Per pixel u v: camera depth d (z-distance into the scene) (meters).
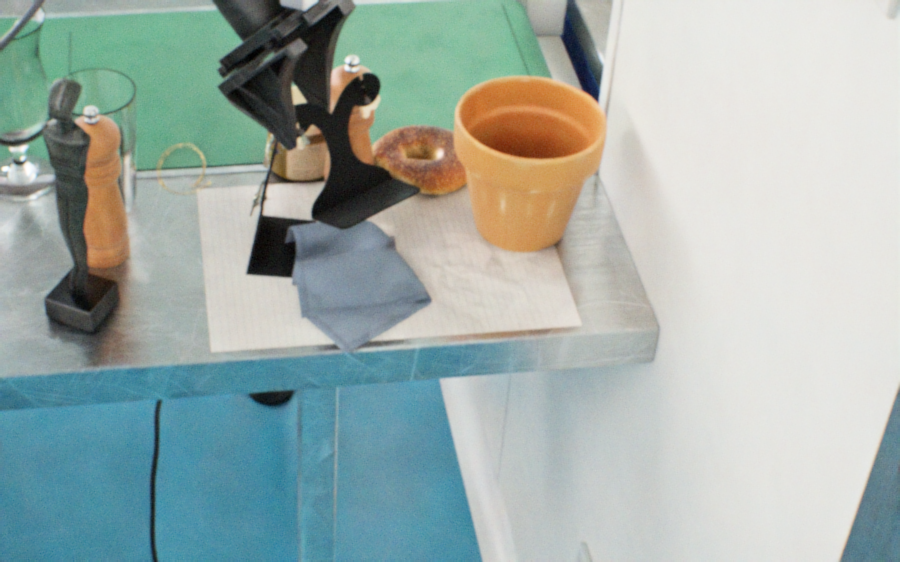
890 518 1.014
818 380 1.131
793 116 1.144
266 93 1.394
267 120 1.415
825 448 1.125
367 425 2.448
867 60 1.015
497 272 1.542
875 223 1.021
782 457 1.209
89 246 1.501
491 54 1.829
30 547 2.226
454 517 2.318
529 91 1.574
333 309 1.482
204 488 2.331
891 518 1.013
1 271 1.501
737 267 1.281
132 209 1.582
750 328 1.261
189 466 2.361
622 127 1.577
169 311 1.473
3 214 1.565
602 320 1.499
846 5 1.040
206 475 2.350
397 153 1.639
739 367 1.291
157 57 1.786
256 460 2.379
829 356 1.109
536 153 1.602
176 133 1.679
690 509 1.441
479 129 1.567
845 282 1.074
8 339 1.431
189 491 2.324
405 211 1.605
